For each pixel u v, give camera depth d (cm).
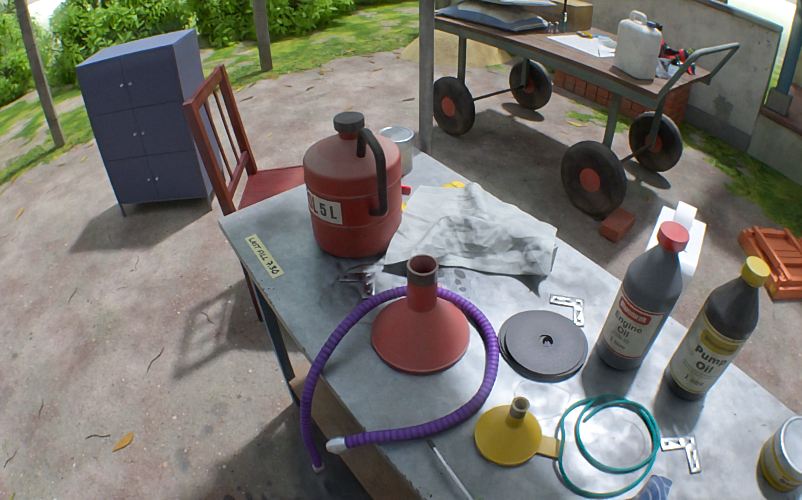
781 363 135.8
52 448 113.8
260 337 160.5
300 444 127.4
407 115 307.6
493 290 75.6
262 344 158.0
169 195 216.0
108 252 198.3
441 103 275.3
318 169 72.8
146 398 136.1
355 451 110.2
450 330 64.1
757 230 186.2
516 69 307.8
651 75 167.6
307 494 114.3
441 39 401.0
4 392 127.7
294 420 134.1
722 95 280.4
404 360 62.8
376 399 59.7
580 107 326.5
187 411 133.8
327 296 75.1
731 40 253.4
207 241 204.2
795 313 155.4
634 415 55.0
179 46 174.3
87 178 259.6
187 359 150.9
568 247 83.8
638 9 309.6
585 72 181.0
